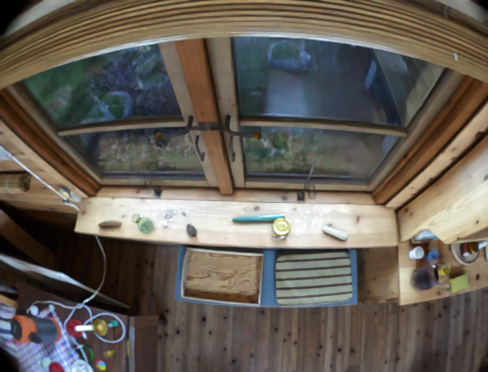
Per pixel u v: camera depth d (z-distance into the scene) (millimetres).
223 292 1298
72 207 1212
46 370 820
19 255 1711
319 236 944
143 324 1089
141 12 209
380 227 949
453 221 629
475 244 830
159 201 1007
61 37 214
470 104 414
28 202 1211
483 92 370
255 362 1526
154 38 243
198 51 408
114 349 917
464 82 402
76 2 220
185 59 424
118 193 1024
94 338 930
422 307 1608
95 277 1749
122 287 1727
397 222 1007
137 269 1783
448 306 1584
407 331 1546
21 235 1381
